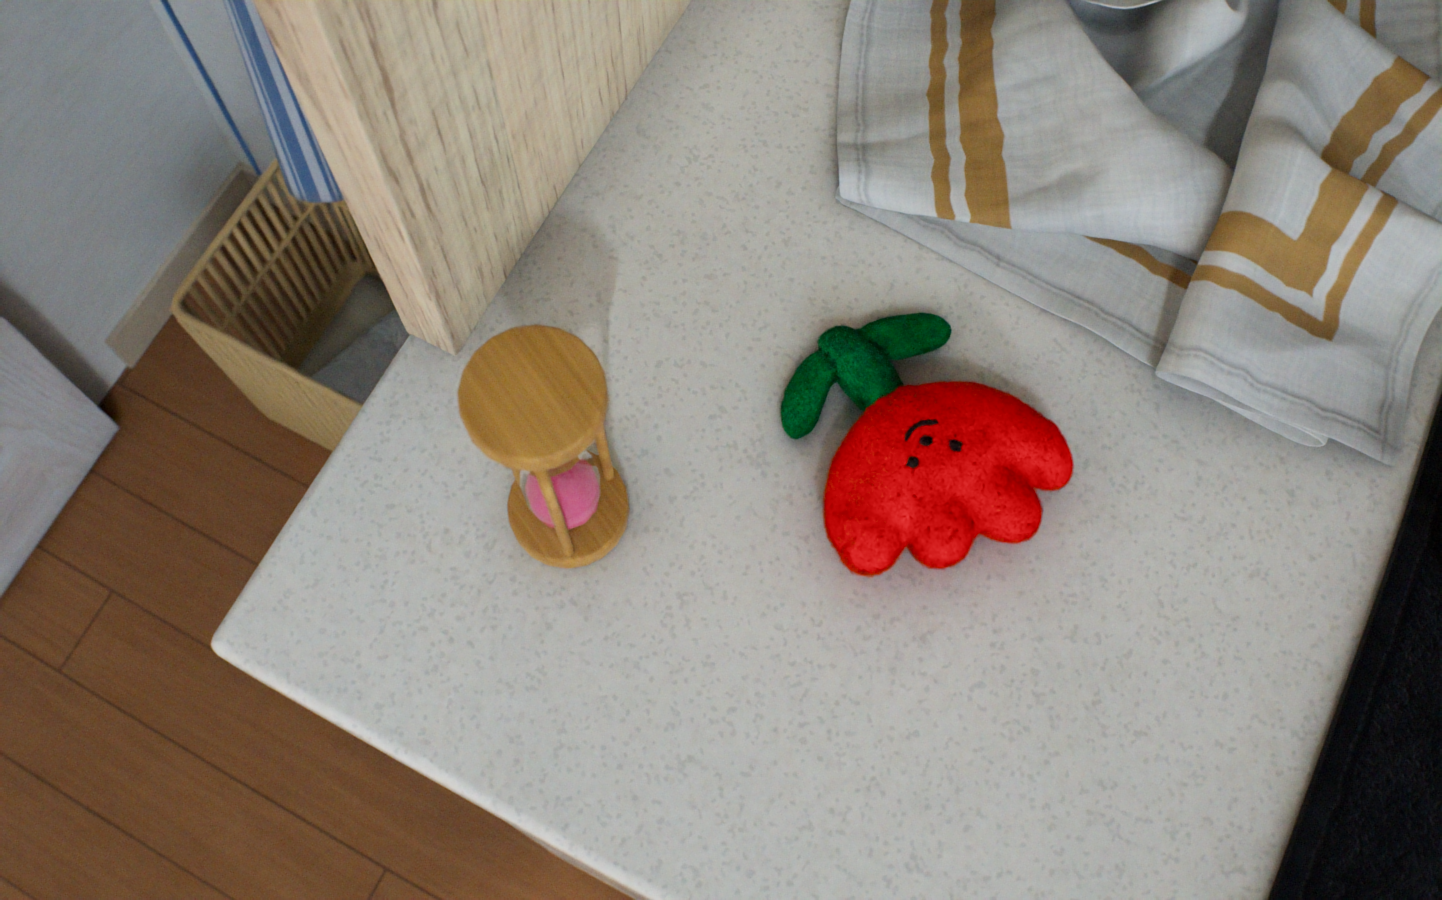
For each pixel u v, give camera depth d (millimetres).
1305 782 354
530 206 399
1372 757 352
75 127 1144
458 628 368
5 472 1199
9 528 1239
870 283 409
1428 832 345
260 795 1212
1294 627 370
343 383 1329
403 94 299
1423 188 418
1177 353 384
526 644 367
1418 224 385
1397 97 419
